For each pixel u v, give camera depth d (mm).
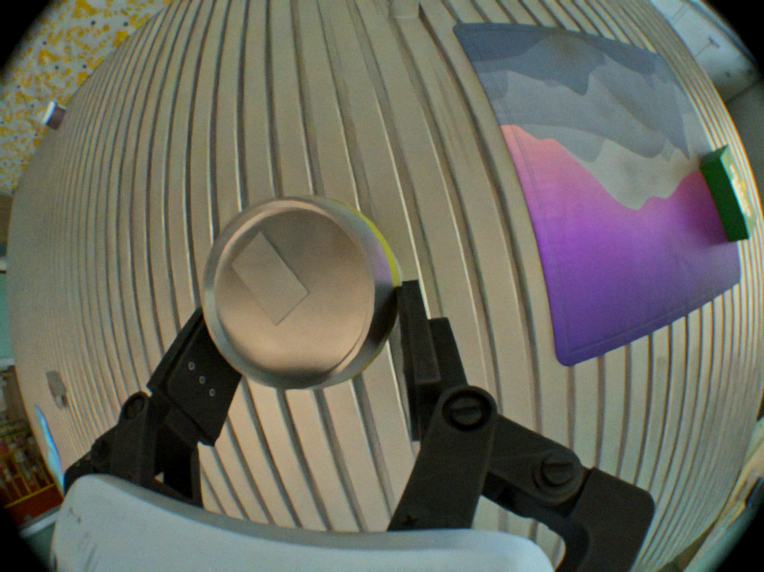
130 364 225
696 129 152
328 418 211
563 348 179
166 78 224
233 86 210
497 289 186
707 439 149
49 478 1162
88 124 251
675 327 165
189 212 221
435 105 190
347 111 210
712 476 139
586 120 175
